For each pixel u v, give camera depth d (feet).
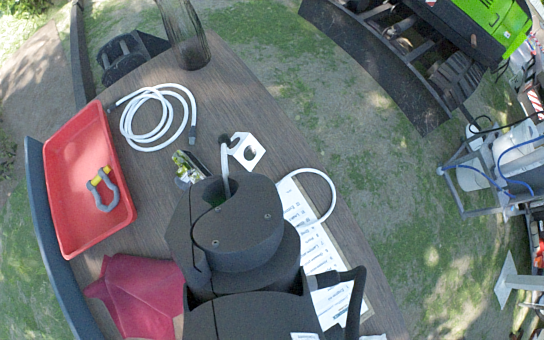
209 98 1.431
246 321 0.220
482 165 2.486
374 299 1.080
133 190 1.357
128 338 1.167
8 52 7.499
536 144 1.167
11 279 4.209
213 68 1.482
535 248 1.878
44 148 1.362
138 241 1.289
